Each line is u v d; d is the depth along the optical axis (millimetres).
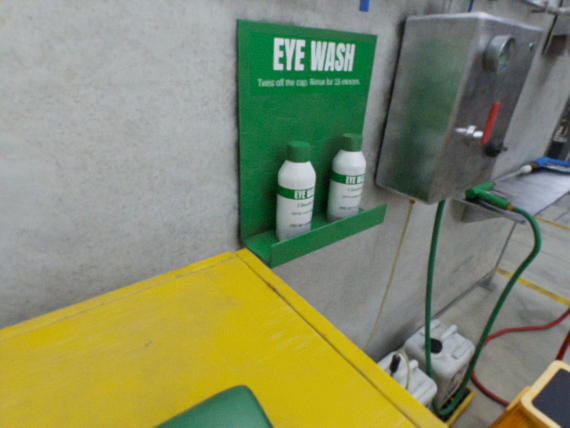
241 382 223
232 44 471
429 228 1181
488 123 651
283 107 557
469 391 1381
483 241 1683
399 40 687
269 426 171
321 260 832
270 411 206
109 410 202
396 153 749
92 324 263
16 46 334
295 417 203
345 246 877
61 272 450
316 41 545
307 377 229
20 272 419
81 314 273
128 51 396
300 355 245
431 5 706
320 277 861
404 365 1164
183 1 411
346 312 1036
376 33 638
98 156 421
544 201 1191
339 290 952
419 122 686
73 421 195
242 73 486
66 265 450
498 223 1724
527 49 705
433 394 1088
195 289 307
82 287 476
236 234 620
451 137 650
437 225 971
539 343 1733
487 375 1541
